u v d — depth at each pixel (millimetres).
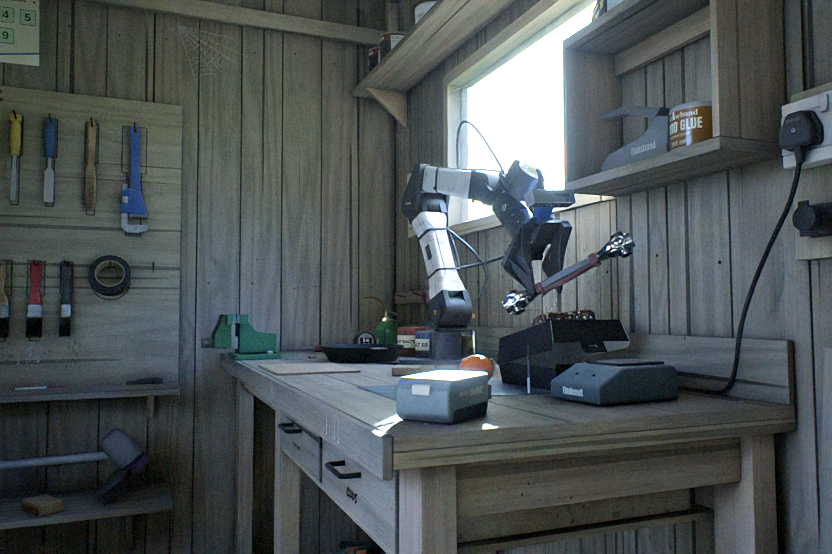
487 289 1797
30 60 2035
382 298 2428
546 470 819
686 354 1111
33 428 1993
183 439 2149
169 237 2145
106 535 2052
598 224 1360
